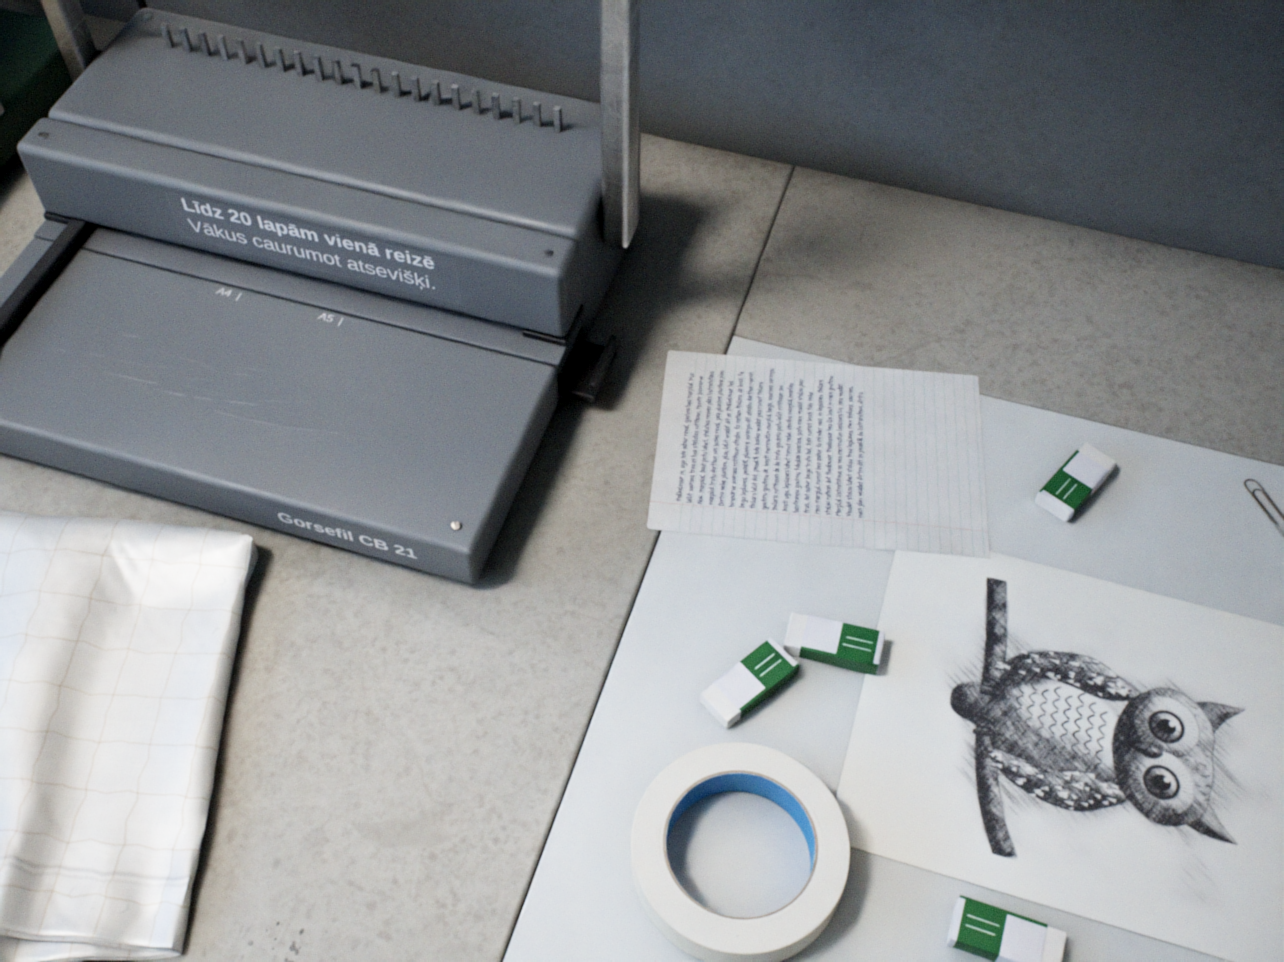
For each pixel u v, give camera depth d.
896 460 0.872
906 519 0.844
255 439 0.822
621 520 0.843
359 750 0.750
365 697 0.769
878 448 0.877
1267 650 0.791
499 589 0.812
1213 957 0.687
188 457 0.813
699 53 0.986
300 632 0.794
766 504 0.850
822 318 0.946
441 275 0.849
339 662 0.782
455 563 0.788
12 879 0.688
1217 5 0.840
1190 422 0.893
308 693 0.770
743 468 0.867
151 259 0.912
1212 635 0.796
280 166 0.874
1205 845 0.720
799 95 0.988
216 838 0.719
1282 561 0.829
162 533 0.809
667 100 1.029
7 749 0.727
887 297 0.958
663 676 0.779
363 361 0.859
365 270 0.868
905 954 0.686
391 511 0.791
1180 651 0.790
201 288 0.896
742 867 0.712
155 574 0.798
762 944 0.664
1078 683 0.777
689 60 0.994
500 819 0.727
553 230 0.842
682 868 0.712
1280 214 0.942
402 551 0.797
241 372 0.853
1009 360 0.924
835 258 0.981
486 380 0.851
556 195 0.857
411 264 0.850
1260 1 0.830
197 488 0.814
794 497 0.854
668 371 0.915
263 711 0.764
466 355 0.863
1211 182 0.939
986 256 0.983
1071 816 0.729
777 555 0.828
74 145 0.882
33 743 0.730
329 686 0.773
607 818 0.728
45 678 0.753
